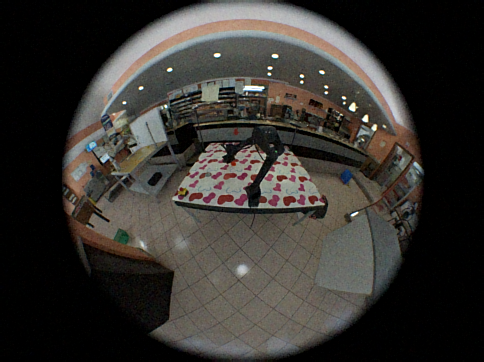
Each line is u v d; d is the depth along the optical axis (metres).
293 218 1.274
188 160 2.231
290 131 1.477
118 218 0.885
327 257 0.643
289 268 0.758
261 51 0.612
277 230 1.159
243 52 0.670
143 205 1.290
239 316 0.342
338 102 1.732
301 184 0.867
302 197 0.748
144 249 0.722
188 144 2.214
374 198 1.111
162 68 0.555
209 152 1.339
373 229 0.249
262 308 0.414
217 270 0.773
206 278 0.680
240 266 0.826
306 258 0.808
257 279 0.701
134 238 0.773
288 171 1.019
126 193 1.434
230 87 2.252
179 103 2.624
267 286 0.626
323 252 0.769
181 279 0.601
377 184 1.546
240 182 0.884
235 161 1.146
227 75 1.748
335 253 0.564
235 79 2.023
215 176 0.944
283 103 2.738
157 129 1.315
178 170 2.144
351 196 1.460
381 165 1.126
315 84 1.319
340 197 1.482
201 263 0.812
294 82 1.734
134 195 1.434
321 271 0.569
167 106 2.928
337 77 0.546
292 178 0.932
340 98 1.323
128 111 1.448
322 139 1.470
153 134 1.380
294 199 0.736
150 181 1.352
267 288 0.606
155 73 0.582
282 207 0.685
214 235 1.108
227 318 0.312
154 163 2.143
